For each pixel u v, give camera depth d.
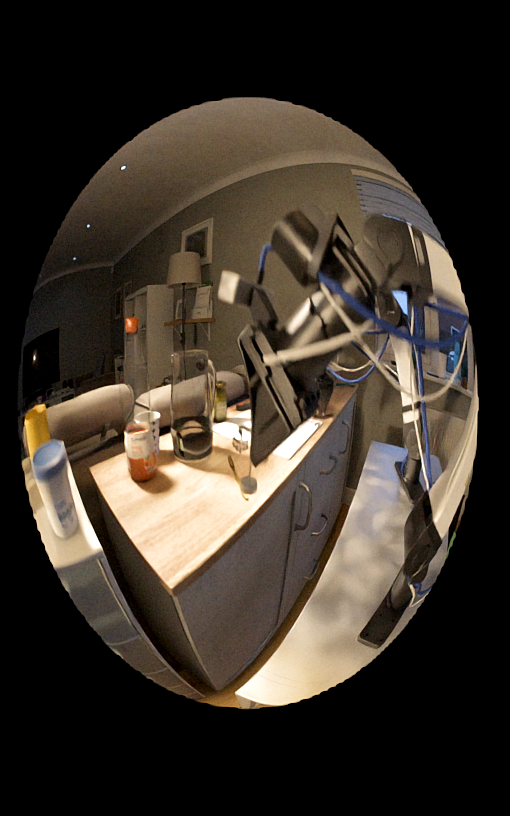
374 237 0.154
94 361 3.901
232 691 0.497
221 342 2.292
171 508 0.422
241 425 0.310
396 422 1.413
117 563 0.646
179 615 0.309
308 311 0.219
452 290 0.117
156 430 0.594
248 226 1.888
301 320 0.224
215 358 2.372
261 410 0.276
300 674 0.163
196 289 2.396
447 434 1.013
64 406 0.476
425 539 0.164
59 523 0.167
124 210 1.999
